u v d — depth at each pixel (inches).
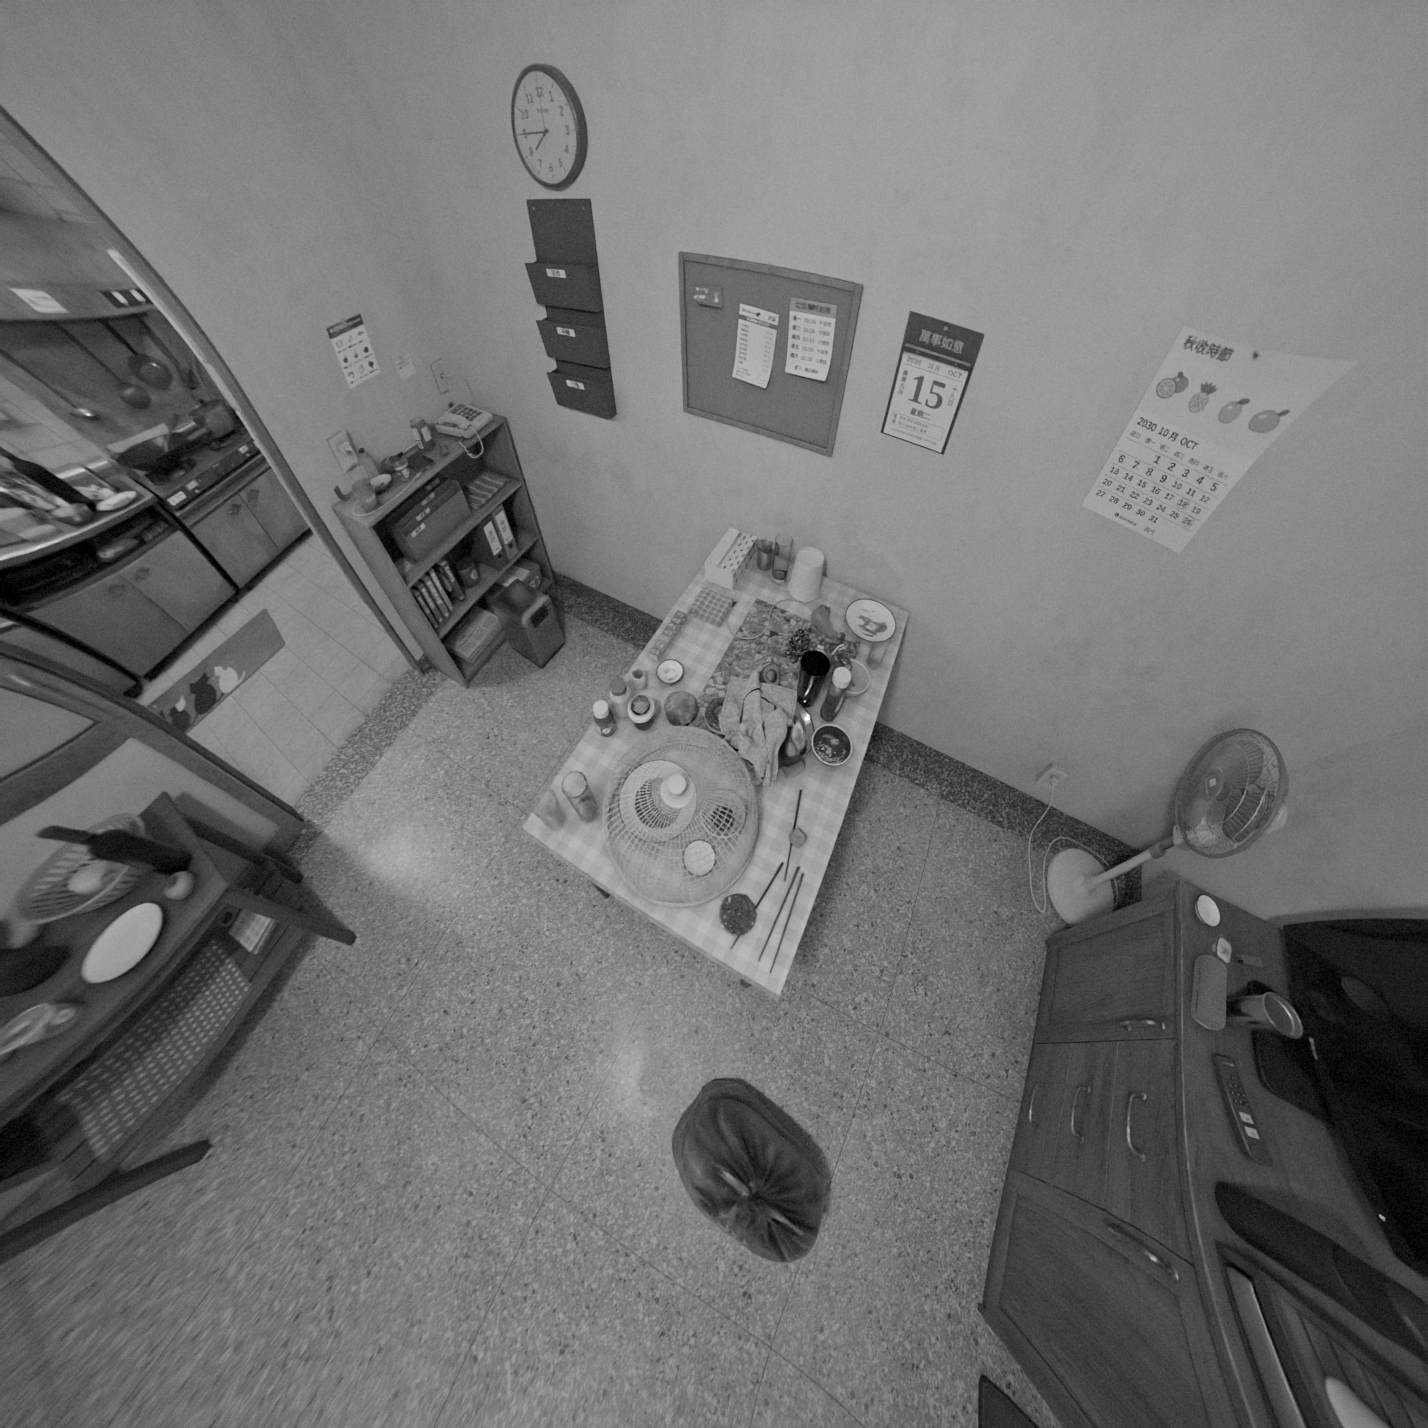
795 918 42.22
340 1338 41.50
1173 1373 28.03
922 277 36.83
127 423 82.45
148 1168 44.08
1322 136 22.22
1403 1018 29.42
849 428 50.53
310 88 41.18
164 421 87.14
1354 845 38.16
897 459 50.21
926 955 66.56
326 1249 44.83
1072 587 49.03
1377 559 31.27
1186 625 43.83
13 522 69.94
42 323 72.36
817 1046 60.39
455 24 36.63
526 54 35.95
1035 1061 55.09
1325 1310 27.09
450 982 63.14
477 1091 55.89
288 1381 40.37
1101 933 53.84
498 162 44.74
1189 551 39.14
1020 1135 50.59
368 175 48.10
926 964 65.88
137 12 34.03
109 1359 41.96
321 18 40.59
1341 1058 30.90
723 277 44.71
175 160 36.22
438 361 69.19
